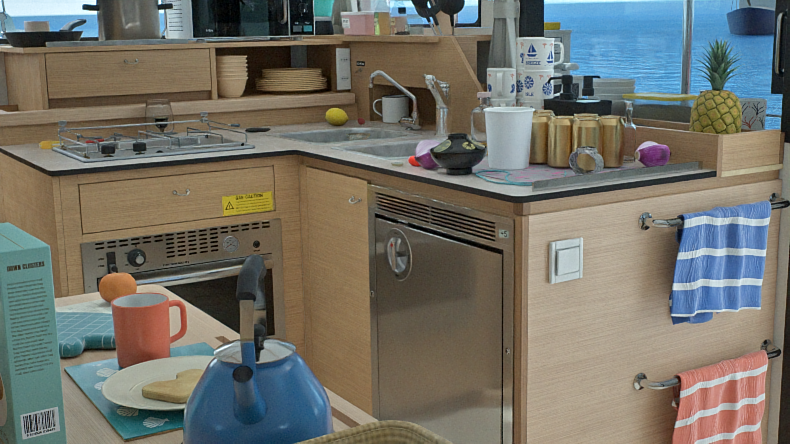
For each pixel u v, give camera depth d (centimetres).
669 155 226.9
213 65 333.0
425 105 351.0
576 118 227.9
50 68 305.8
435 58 314.3
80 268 252.2
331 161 260.1
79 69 310.4
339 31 411.8
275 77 354.4
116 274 177.4
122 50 350.3
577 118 228.3
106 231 254.6
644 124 272.3
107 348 152.0
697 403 226.1
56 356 114.7
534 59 283.5
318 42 351.3
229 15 337.4
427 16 322.2
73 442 118.7
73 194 248.4
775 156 236.2
